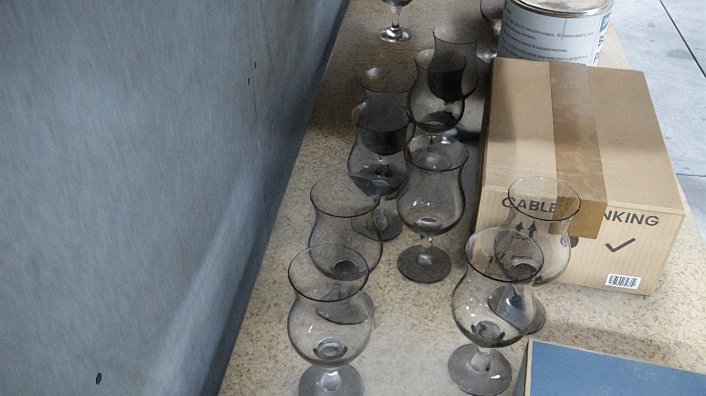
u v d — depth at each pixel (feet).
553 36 3.111
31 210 1.115
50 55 1.132
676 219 2.148
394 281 2.428
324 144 3.121
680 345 2.206
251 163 2.555
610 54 3.863
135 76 1.470
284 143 3.144
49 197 1.167
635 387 1.761
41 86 1.113
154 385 1.743
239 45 2.256
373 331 2.245
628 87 2.755
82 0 1.220
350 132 3.202
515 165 2.318
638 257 2.273
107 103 1.351
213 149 2.070
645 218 2.170
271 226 3.015
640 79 2.810
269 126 2.805
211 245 2.134
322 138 3.160
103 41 1.312
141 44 1.486
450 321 2.281
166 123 1.671
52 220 1.183
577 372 1.798
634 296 2.377
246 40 2.337
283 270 2.469
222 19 2.048
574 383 1.770
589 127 2.510
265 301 2.348
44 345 1.192
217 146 2.108
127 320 1.539
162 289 1.741
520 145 2.415
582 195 2.186
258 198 2.717
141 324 1.622
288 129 3.210
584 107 2.624
